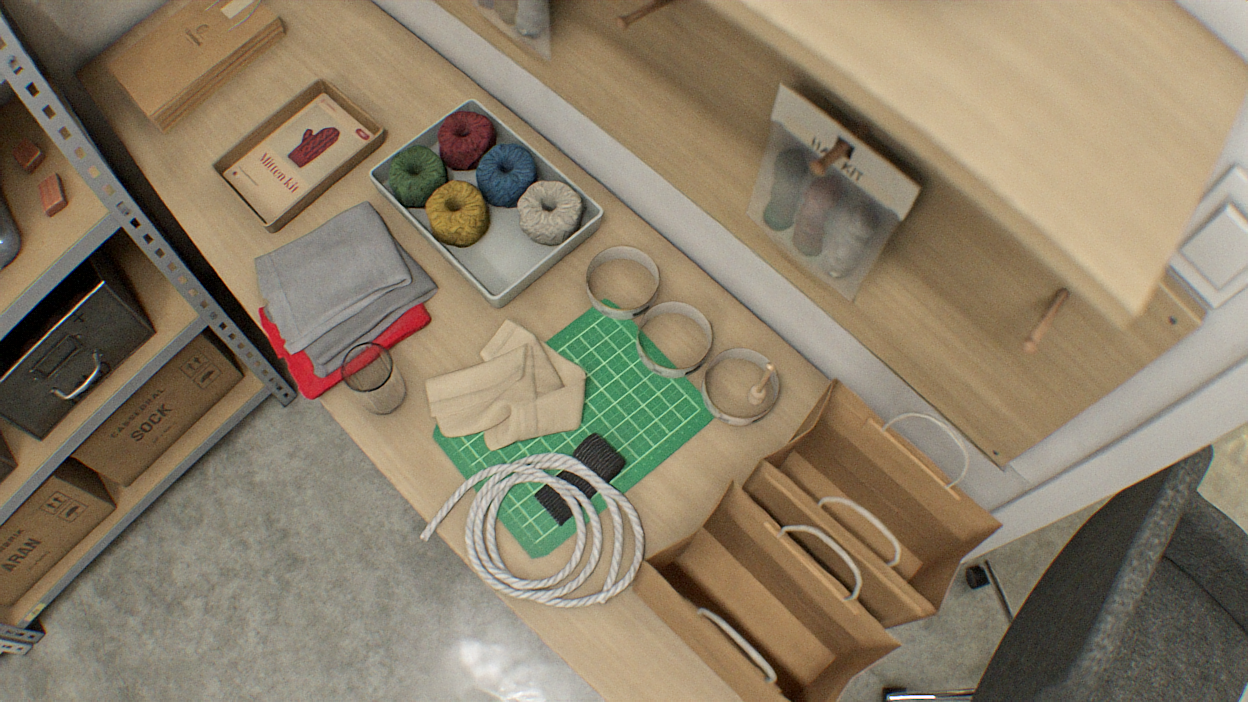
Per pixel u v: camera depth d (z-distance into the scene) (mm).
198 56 1278
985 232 681
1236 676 1164
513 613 1783
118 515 1693
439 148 1202
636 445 1075
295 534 1837
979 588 1810
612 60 945
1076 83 370
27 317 1474
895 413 1051
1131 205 340
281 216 1170
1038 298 680
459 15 1150
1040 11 390
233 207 1213
